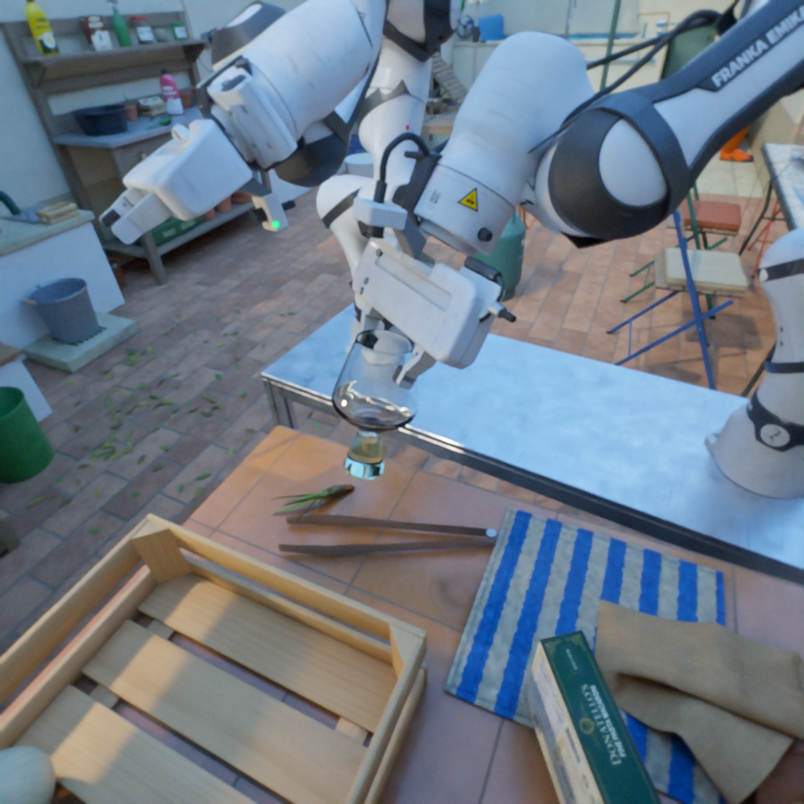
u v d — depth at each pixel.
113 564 0.531
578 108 0.435
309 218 4.206
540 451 0.912
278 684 0.516
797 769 0.431
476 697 0.495
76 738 0.474
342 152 0.606
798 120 3.808
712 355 2.452
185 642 0.554
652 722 0.462
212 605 0.574
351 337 1.146
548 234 3.735
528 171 0.447
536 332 2.674
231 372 2.495
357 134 5.963
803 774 0.429
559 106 0.425
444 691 0.504
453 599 0.581
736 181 4.529
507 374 1.098
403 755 0.464
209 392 2.375
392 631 0.454
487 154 0.429
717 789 0.432
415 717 0.488
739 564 0.765
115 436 2.156
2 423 1.812
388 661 0.513
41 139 2.929
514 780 0.446
